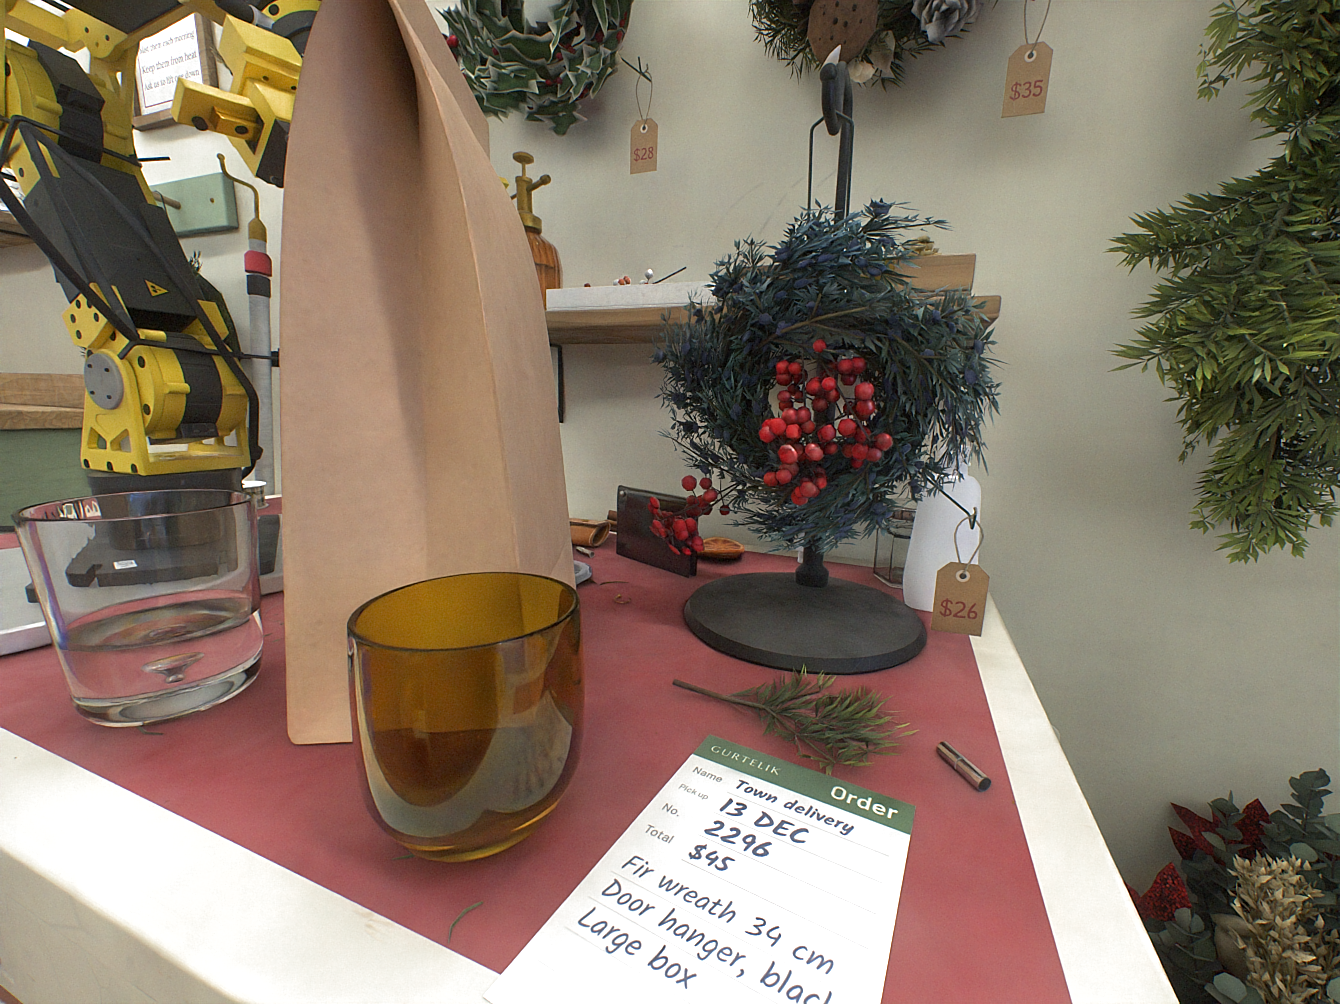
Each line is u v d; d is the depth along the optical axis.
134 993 0.218
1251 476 0.412
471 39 0.586
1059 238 0.491
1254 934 0.342
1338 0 0.343
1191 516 0.491
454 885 0.176
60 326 1.111
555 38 0.550
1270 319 0.322
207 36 0.816
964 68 0.495
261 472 0.845
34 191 0.391
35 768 0.223
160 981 0.159
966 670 0.336
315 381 0.221
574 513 0.732
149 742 0.241
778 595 0.412
